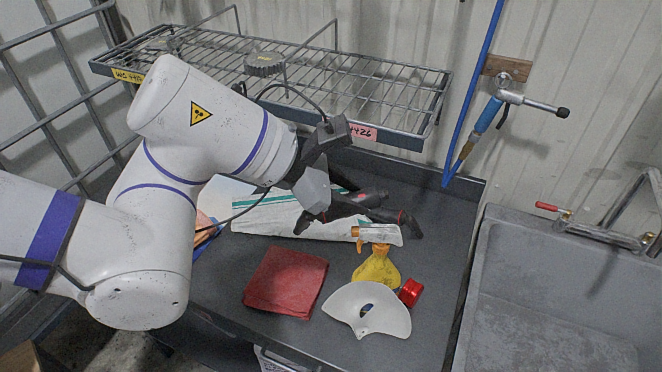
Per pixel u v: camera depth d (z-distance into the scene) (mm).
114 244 352
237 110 439
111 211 374
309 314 824
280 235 994
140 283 344
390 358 760
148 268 355
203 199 1102
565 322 1134
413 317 827
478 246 970
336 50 982
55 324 1273
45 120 1067
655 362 965
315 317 829
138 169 454
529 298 1145
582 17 748
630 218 989
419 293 830
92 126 1252
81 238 334
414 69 918
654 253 686
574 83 839
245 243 984
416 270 918
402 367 747
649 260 921
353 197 615
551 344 1085
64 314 1299
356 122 747
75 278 334
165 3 1173
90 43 1163
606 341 1086
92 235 341
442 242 981
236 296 869
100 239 345
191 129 412
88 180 1293
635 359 1042
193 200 474
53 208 329
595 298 1041
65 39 1086
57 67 1088
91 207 359
